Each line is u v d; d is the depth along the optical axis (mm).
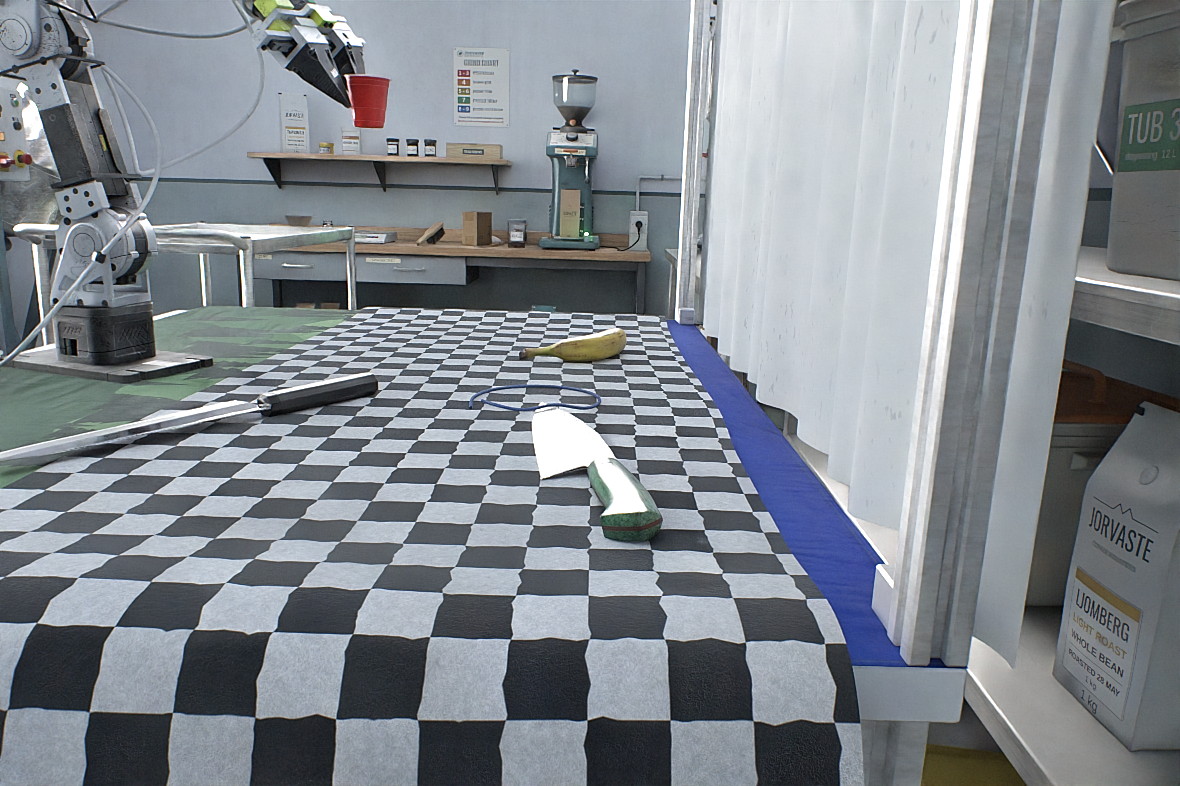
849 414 661
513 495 616
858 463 595
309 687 394
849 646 424
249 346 1182
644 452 731
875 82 609
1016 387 404
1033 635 1024
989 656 973
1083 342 1548
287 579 454
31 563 463
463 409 859
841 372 666
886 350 567
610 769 384
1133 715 799
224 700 392
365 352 1147
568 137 4196
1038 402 390
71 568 457
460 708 390
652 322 1486
